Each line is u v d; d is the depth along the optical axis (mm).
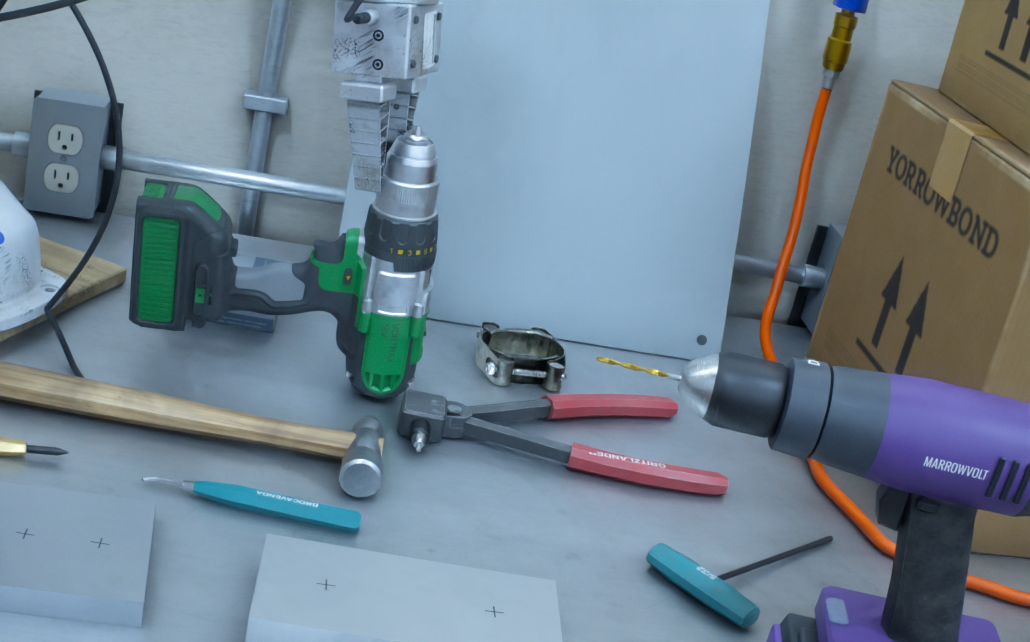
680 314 1299
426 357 1184
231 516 888
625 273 1291
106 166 1298
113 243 1272
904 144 1182
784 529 1028
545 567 912
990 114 1105
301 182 1328
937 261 1091
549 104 1280
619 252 1290
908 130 1178
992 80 1110
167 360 1074
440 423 1034
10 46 1317
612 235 1289
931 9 1379
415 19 967
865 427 694
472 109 1269
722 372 707
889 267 1179
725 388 705
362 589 802
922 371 1089
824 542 1015
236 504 895
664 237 1297
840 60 1330
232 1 1320
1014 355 981
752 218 1457
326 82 1361
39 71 1330
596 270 1287
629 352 1289
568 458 1043
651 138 1296
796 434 702
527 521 963
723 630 883
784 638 792
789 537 1018
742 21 1311
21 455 892
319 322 1204
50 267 1154
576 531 964
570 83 1284
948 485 698
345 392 1089
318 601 782
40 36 1316
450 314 1265
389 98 983
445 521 940
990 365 984
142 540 807
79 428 947
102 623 752
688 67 1302
